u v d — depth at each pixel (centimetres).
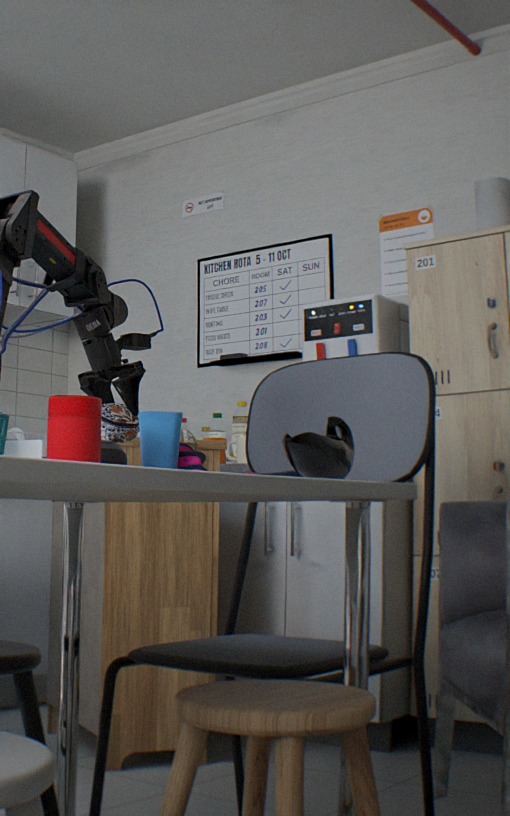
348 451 153.6
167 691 260.1
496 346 276.3
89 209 461.1
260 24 341.9
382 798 219.8
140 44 361.3
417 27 336.3
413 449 190.7
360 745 124.1
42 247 169.3
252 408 221.7
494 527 224.1
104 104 416.5
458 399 281.9
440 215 337.0
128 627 260.8
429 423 189.9
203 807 217.5
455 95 339.7
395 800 217.4
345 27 340.2
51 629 301.7
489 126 328.5
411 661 176.5
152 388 416.0
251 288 388.2
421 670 174.7
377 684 265.9
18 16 342.9
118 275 441.0
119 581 262.8
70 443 133.5
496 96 328.2
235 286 393.8
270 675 154.8
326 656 164.2
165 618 264.1
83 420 134.3
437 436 284.5
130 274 436.1
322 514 289.8
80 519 192.0
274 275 381.6
